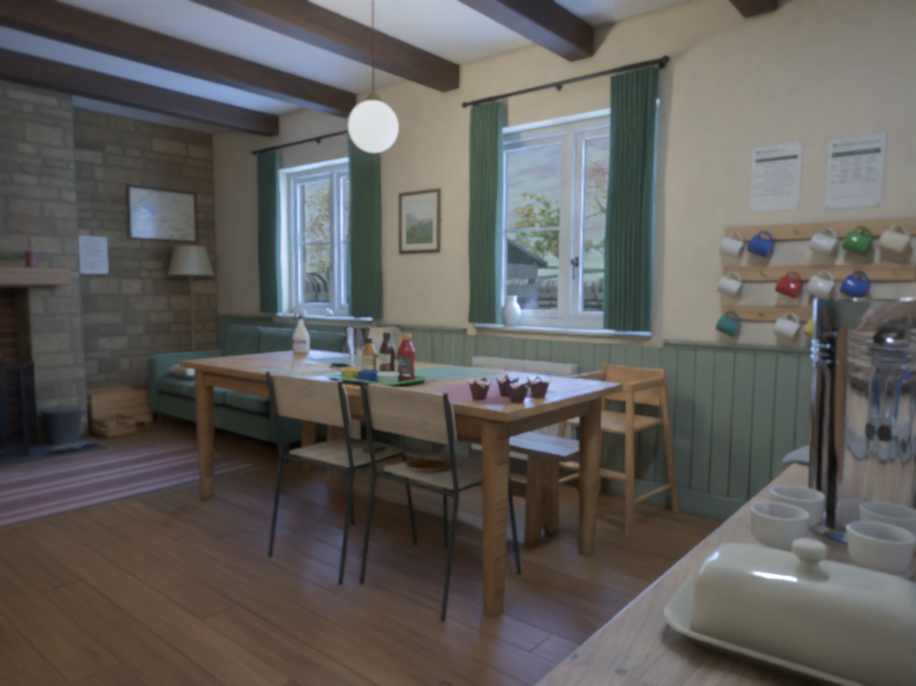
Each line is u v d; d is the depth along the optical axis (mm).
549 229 3996
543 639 2141
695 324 3294
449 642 2119
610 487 3648
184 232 5928
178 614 2288
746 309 3114
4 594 2427
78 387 4964
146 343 5738
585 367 3708
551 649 2082
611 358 3599
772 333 3064
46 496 3541
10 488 3676
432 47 3848
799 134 2934
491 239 3957
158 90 4628
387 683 1897
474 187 4032
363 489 3722
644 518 3279
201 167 6029
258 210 5533
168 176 5796
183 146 5882
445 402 2177
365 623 2235
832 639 428
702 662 457
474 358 4098
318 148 5109
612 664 454
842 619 425
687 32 3222
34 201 4658
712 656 465
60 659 2007
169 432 5134
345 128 4890
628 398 3027
